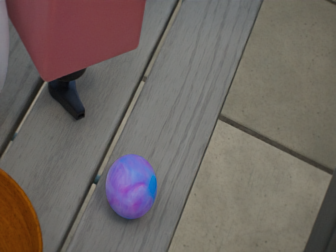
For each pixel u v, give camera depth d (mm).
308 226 1635
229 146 1712
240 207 1631
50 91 685
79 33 603
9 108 674
